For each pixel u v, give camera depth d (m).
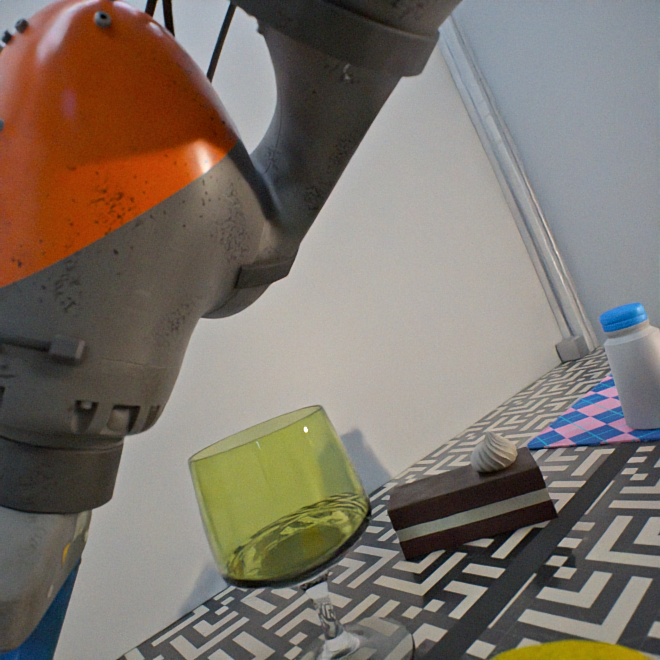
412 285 0.694
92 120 0.186
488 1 0.857
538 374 0.809
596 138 0.786
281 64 0.222
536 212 0.870
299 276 0.587
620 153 0.764
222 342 0.509
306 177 0.258
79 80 0.184
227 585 0.447
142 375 0.217
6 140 0.187
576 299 0.870
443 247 0.756
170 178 0.203
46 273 0.190
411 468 0.596
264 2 0.168
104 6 0.193
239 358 0.515
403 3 0.166
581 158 0.812
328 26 0.167
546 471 0.427
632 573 0.251
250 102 0.617
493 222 0.855
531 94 0.846
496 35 0.864
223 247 0.233
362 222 0.671
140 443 0.438
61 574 0.228
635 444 0.406
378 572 0.365
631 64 0.719
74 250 0.191
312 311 0.584
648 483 0.335
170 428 0.457
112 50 0.189
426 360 0.669
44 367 0.194
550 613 0.247
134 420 0.223
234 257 0.246
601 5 0.727
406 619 0.292
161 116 0.199
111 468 0.235
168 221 0.206
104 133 0.188
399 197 0.730
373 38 0.172
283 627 0.338
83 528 0.261
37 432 0.210
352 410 0.578
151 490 0.433
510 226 0.883
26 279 0.190
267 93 0.638
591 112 0.780
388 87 0.212
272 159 0.275
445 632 0.265
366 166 0.707
